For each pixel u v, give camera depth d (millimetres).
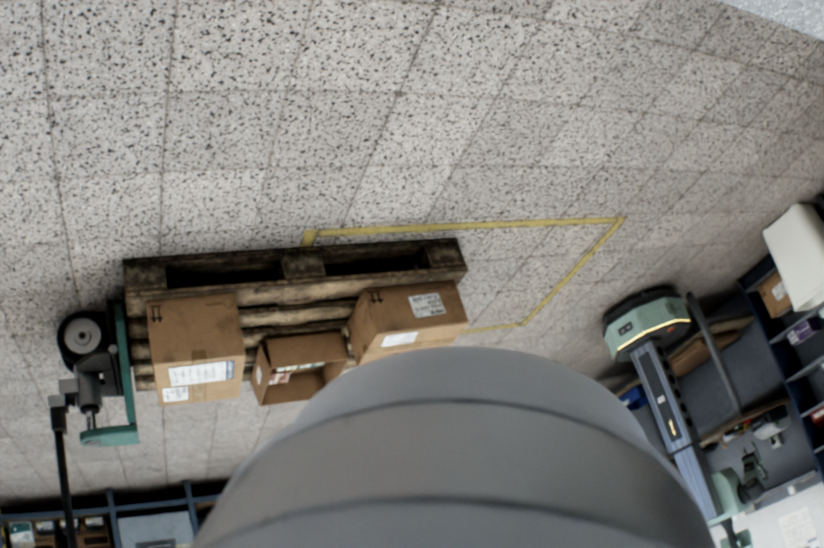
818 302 3269
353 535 52
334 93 1639
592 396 113
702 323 3785
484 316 3232
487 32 1588
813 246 3047
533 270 2923
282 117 1660
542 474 61
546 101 1898
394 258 2431
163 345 1904
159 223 1883
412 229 2331
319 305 2338
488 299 3062
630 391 4664
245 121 1631
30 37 1170
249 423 3698
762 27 1800
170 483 4486
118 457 3682
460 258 2423
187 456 3983
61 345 2066
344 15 1421
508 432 68
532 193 2342
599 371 4914
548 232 2642
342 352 2476
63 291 2024
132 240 1911
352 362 2878
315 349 2445
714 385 4534
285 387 2753
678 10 1662
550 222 2570
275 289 2132
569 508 56
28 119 1362
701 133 2283
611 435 74
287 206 2006
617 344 3590
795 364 3755
